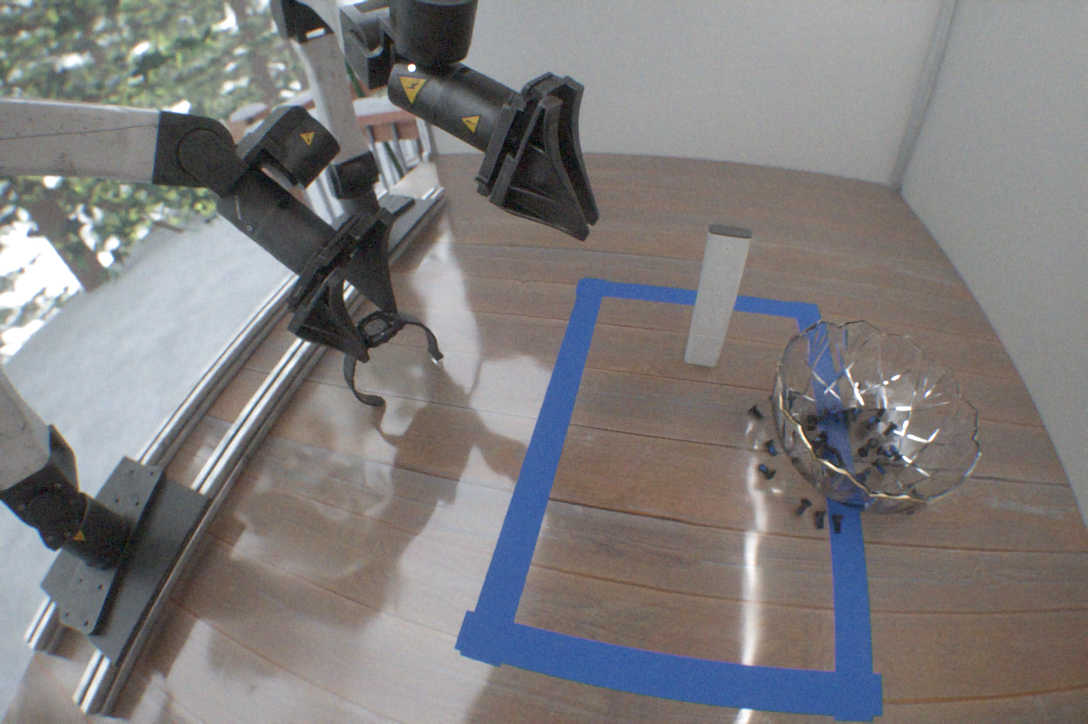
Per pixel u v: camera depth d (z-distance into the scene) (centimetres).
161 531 36.0
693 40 71.9
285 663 30.8
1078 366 32.3
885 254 62.1
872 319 52.1
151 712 26.7
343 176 61.6
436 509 40.5
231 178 29.1
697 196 77.8
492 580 35.5
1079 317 32.3
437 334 57.4
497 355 53.7
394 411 49.1
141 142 22.9
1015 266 43.8
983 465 35.7
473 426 46.8
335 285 32.8
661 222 71.9
